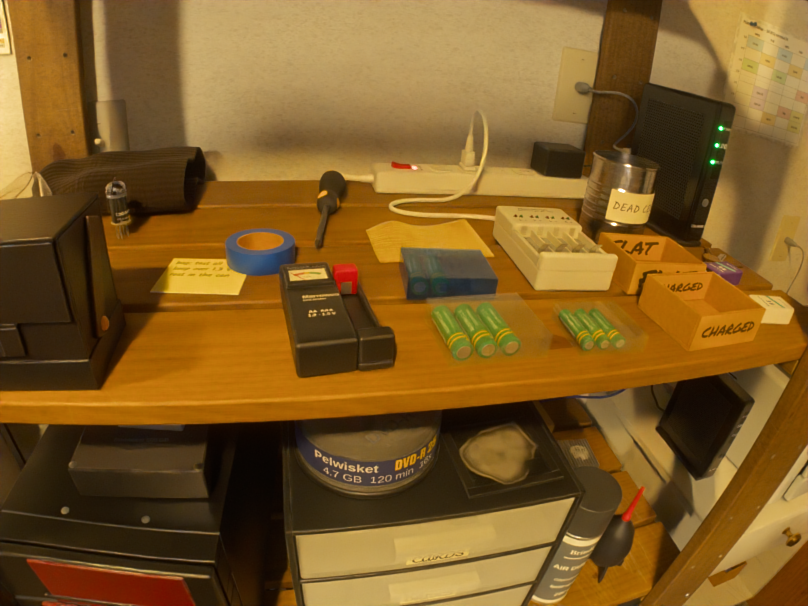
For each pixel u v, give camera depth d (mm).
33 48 492
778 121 802
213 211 529
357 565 426
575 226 471
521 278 436
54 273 220
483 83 679
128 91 584
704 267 424
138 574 304
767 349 357
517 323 367
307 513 384
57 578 303
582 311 366
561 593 540
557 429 860
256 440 542
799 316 416
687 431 775
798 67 751
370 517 387
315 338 285
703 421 737
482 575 504
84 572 300
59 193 477
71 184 476
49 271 218
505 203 631
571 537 481
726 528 478
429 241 491
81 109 546
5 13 492
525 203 639
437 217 558
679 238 556
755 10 683
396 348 327
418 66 651
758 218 910
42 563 293
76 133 558
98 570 299
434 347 332
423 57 646
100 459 349
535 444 468
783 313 391
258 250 399
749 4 676
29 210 241
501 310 383
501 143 729
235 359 302
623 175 482
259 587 503
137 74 576
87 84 565
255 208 545
